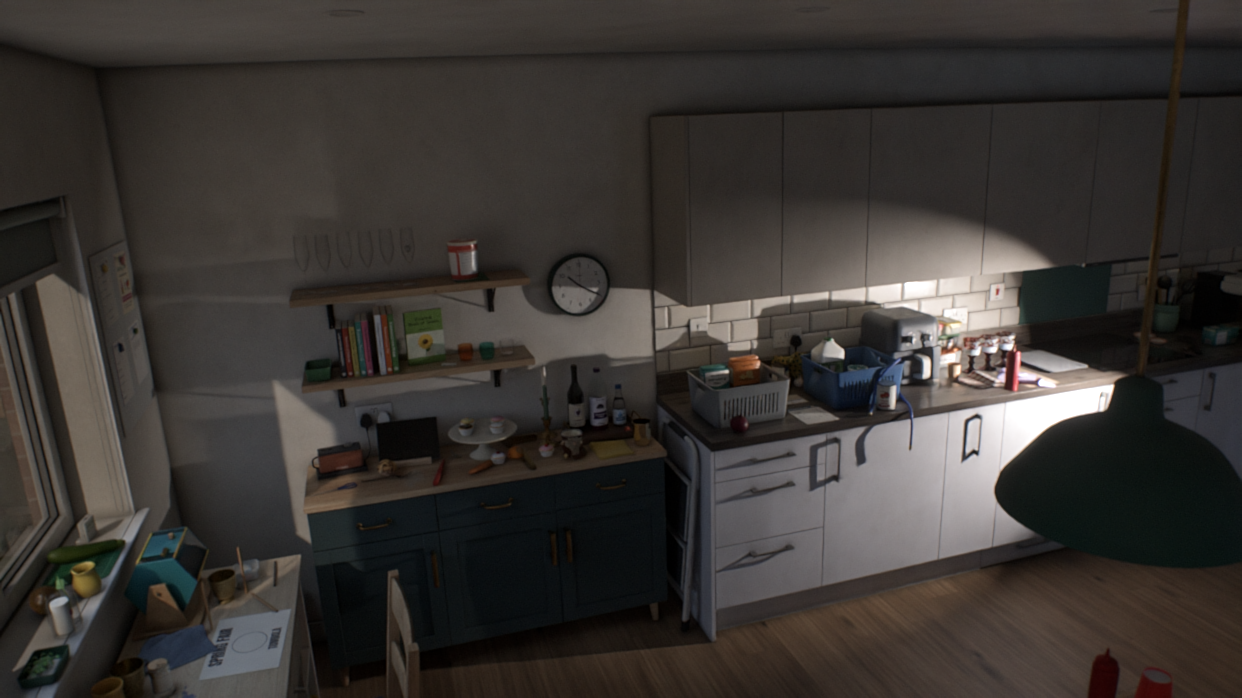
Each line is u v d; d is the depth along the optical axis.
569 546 3.289
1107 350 4.130
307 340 3.270
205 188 3.032
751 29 2.650
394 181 3.223
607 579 3.457
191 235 3.056
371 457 3.439
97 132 2.781
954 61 3.819
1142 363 1.131
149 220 3.002
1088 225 3.788
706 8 2.086
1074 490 1.109
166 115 2.938
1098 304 4.423
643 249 3.592
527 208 3.401
